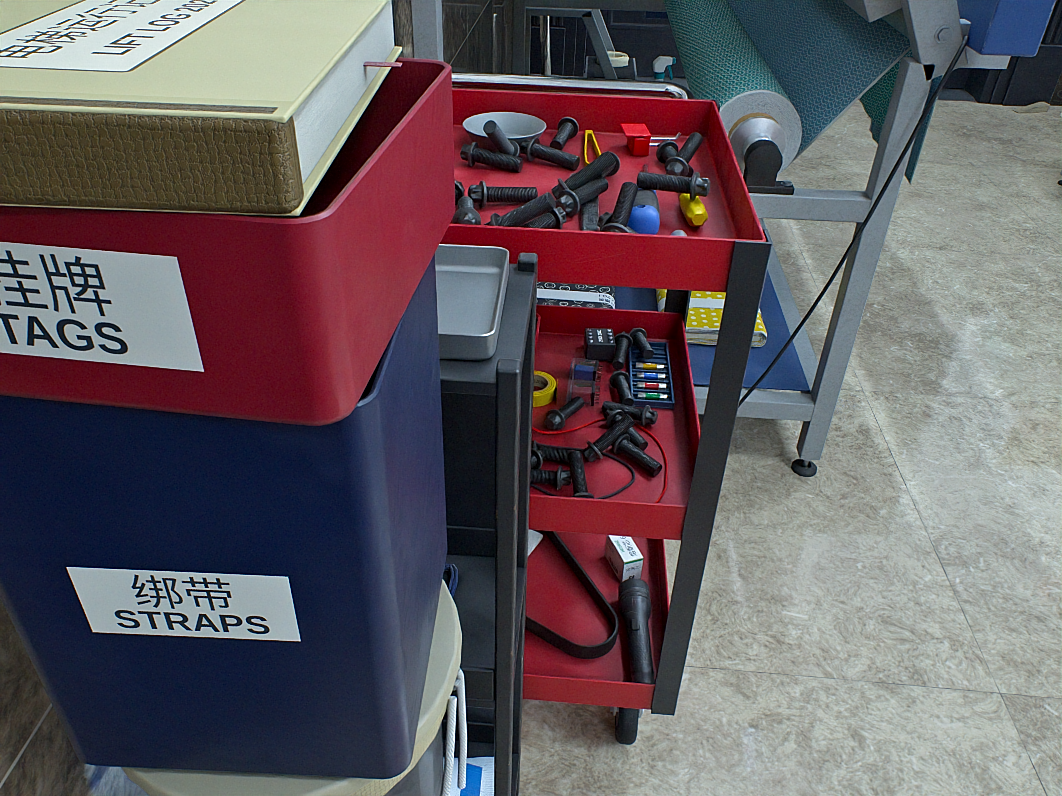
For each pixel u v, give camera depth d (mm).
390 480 332
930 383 1944
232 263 244
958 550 1501
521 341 579
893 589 1421
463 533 851
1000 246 2579
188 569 340
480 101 1045
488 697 727
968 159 3233
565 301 1772
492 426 773
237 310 253
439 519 501
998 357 2045
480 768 1009
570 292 1796
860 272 1406
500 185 903
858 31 1524
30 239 249
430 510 458
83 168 229
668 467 982
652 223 777
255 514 321
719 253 697
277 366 264
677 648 979
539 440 1018
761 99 1375
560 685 1042
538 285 1823
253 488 313
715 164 965
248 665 374
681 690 1247
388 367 317
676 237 693
